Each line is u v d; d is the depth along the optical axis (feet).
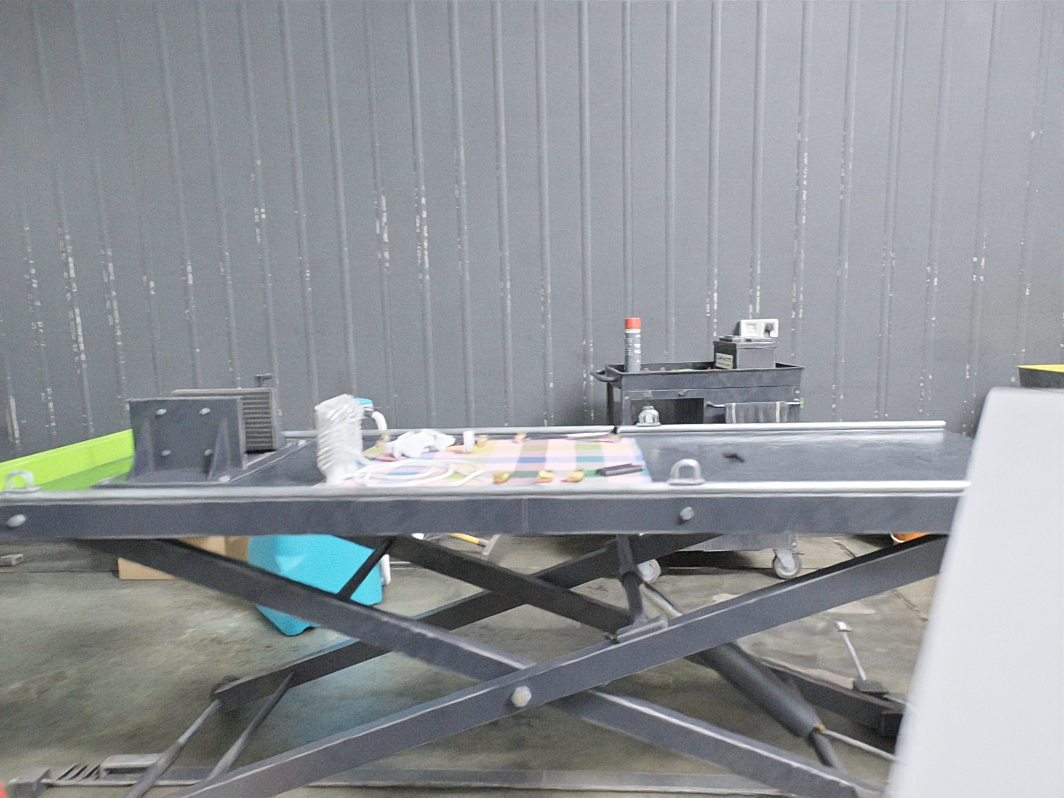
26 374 11.561
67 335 11.420
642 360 10.843
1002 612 0.525
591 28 10.217
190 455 5.004
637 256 10.626
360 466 5.067
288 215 10.901
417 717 4.501
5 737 6.369
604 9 10.170
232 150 10.819
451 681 6.997
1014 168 10.105
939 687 0.425
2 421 11.704
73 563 10.868
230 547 10.114
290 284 11.053
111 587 9.821
